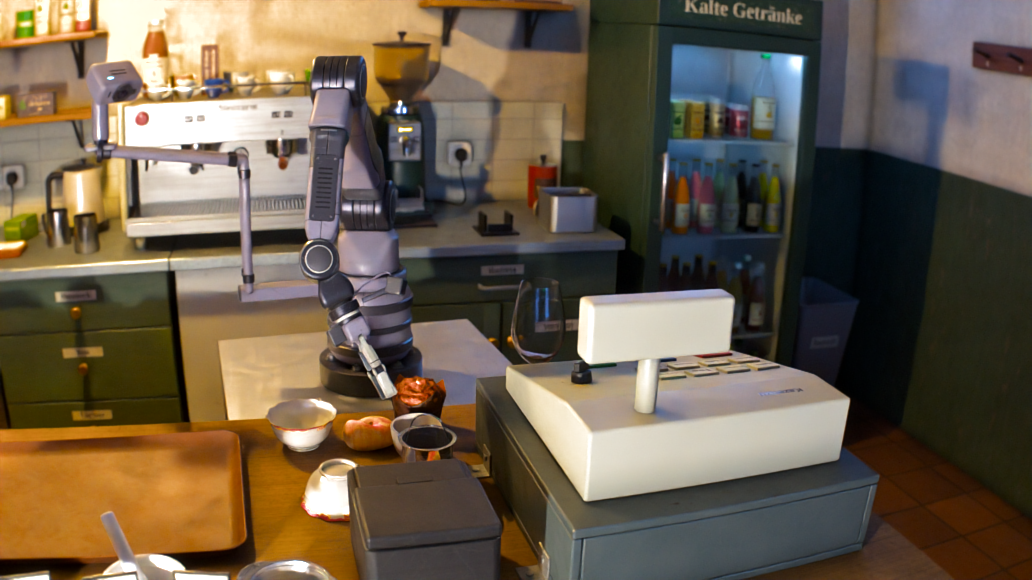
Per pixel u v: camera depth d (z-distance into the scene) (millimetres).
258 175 2634
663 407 961
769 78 2971
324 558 982
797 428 978
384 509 871
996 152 2830
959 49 2954
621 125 2855
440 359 1820
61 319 2281
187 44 2729
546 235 2688
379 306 1591
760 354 3166
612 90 2907
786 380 1042
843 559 992
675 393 999
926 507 2829
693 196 2736
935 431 3249
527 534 1037
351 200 1565
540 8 2839
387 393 1197
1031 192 2672
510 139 3142
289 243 2506
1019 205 2736
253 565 907
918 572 952
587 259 2691
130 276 2310
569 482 966
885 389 3578
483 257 2595
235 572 936
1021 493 2747
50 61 2594
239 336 2472
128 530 986
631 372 1127
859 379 3765
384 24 2905
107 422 2407
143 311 2350
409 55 2711
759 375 1073
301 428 1284
